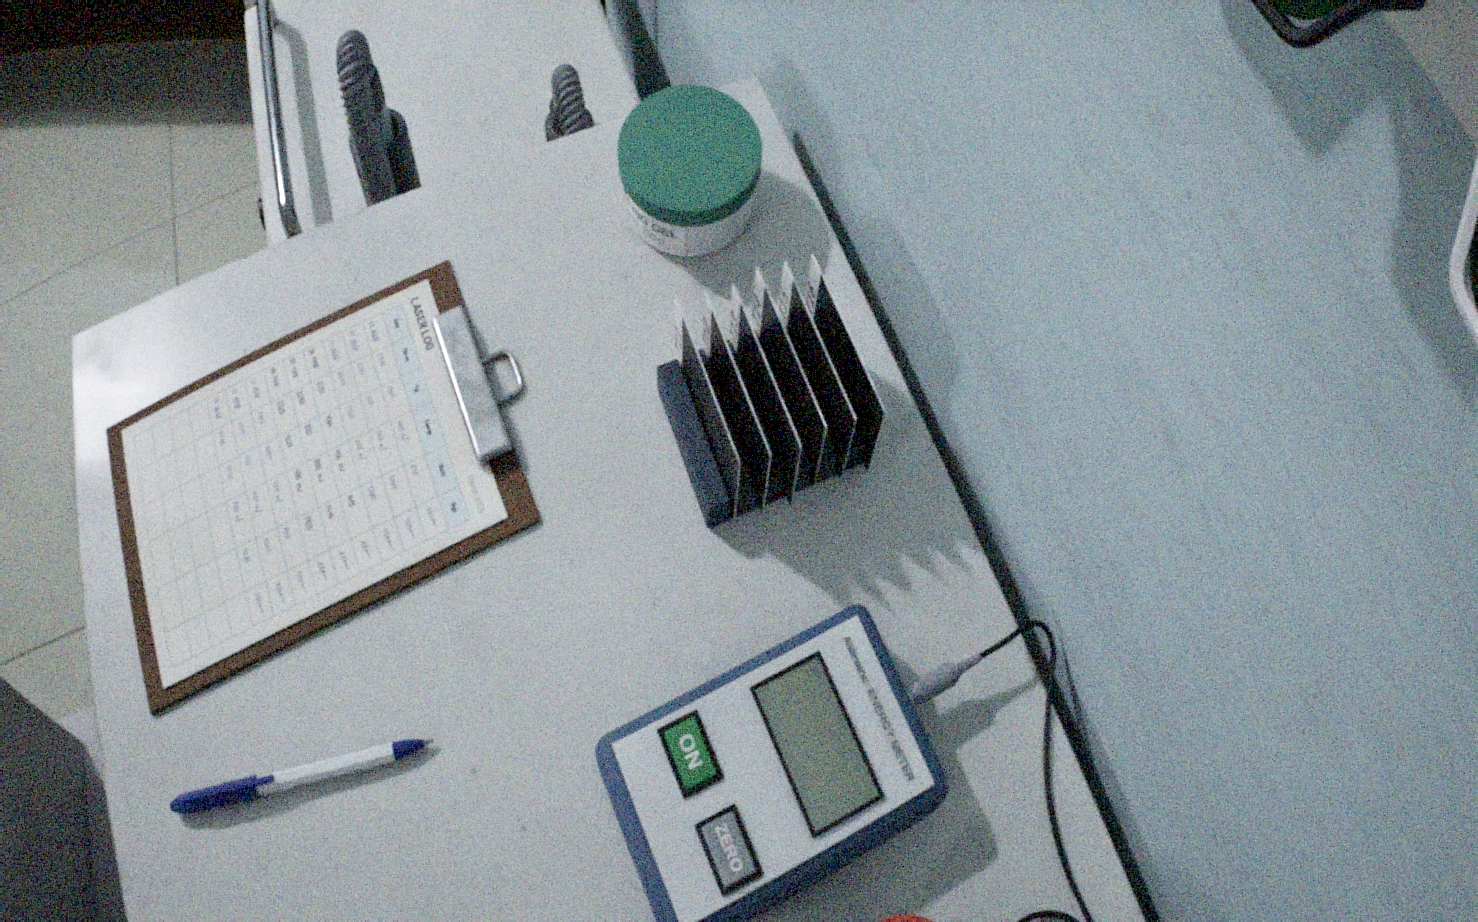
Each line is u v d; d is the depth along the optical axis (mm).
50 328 1498
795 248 639
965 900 484
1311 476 332
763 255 635
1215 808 438
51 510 1366
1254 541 372
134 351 578
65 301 1522
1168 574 434
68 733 785
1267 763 393
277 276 607
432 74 873
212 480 542
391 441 561
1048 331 479
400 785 488
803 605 543
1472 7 203
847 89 618
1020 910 483
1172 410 402
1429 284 261
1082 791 510
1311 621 349
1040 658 576
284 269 609
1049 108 426
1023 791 509
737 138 616
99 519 530
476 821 484
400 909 462
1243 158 324
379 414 567
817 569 552
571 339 601
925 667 533
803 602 544
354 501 544
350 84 659
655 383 592
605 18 916
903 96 552
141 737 482
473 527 543
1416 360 273
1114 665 498
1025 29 425
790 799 467
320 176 819
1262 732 392
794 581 548
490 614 528
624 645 527
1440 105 238
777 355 562
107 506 534
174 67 1755
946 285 567
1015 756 516
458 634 523
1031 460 528
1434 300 260
